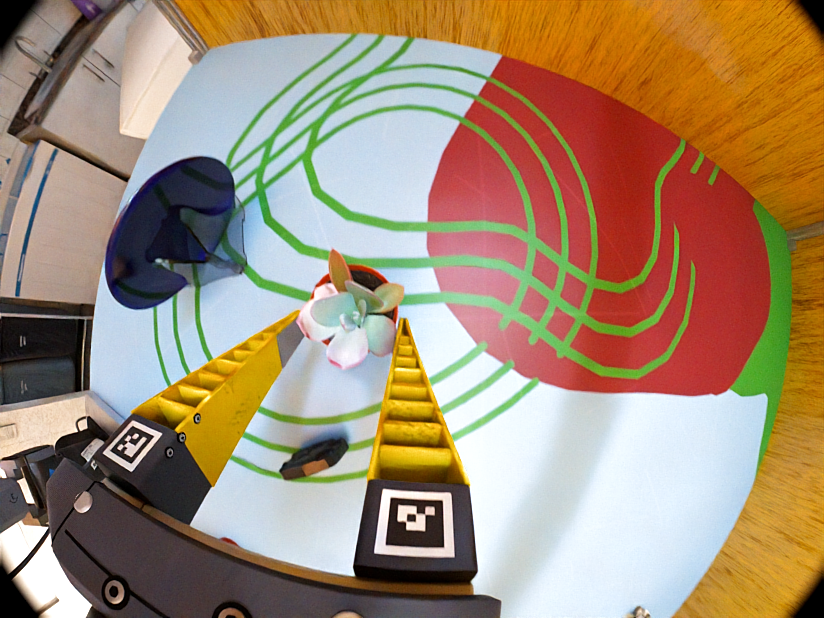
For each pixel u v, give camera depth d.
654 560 0.228
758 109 0.131
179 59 0.421
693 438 0.240
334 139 0.265
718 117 0.188
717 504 0.229
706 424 0.240
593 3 0.150
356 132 0.265
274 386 0.253
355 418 0.250
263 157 0.266
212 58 0.281
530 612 0.230
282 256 0.259
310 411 0.251
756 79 0.102
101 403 0.245
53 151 0.522
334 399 0.251
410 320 0.254
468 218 0.258
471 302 0.254
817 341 0.172
